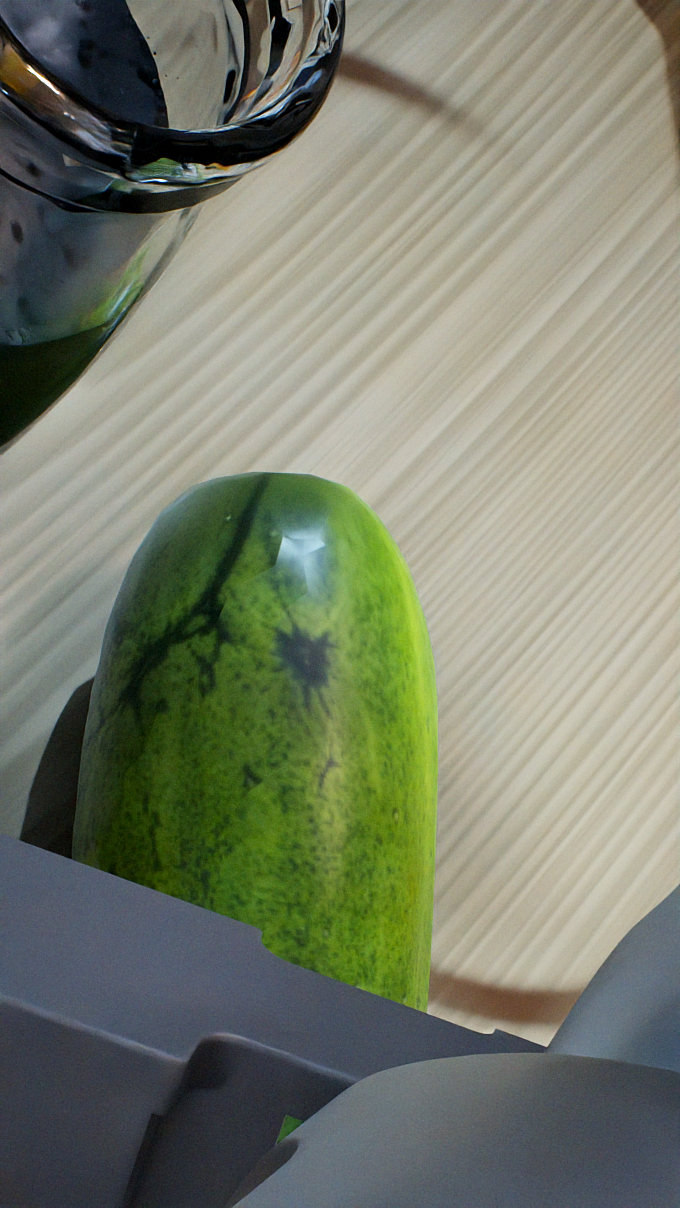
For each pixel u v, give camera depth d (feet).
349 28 1.602
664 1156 0.474
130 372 1.476
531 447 1.604
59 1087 0.587
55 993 0.591
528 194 1.644
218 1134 0.606
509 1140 0.473
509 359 1.610
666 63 1.724
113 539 1.449
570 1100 0.490
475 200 1.623
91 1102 0.587
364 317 1.563
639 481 1.640
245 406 1.509
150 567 1.342
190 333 1.501
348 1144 0.478
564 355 1.632
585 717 1.582
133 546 1.454
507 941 1.522
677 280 1.690
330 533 1.332
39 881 0.634
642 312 1.670
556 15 1.686
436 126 1.620
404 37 1.622
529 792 1.551
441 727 1.530
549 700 1.572
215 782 1.289
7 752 1.392
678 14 1.739
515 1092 0.494
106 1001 0.595
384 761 1.311
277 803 1.287
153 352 1.487
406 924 1.313
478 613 1.560
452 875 1.513
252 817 1.285
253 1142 0.605
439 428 1.573
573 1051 0.559
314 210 1.561
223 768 1.291
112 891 0.641
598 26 1.702
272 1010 0.614
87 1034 0.583
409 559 1.543
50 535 1.431
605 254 1.665
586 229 1.662
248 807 1.285
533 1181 0.457
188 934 0.634
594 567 1.609
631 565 1.624
